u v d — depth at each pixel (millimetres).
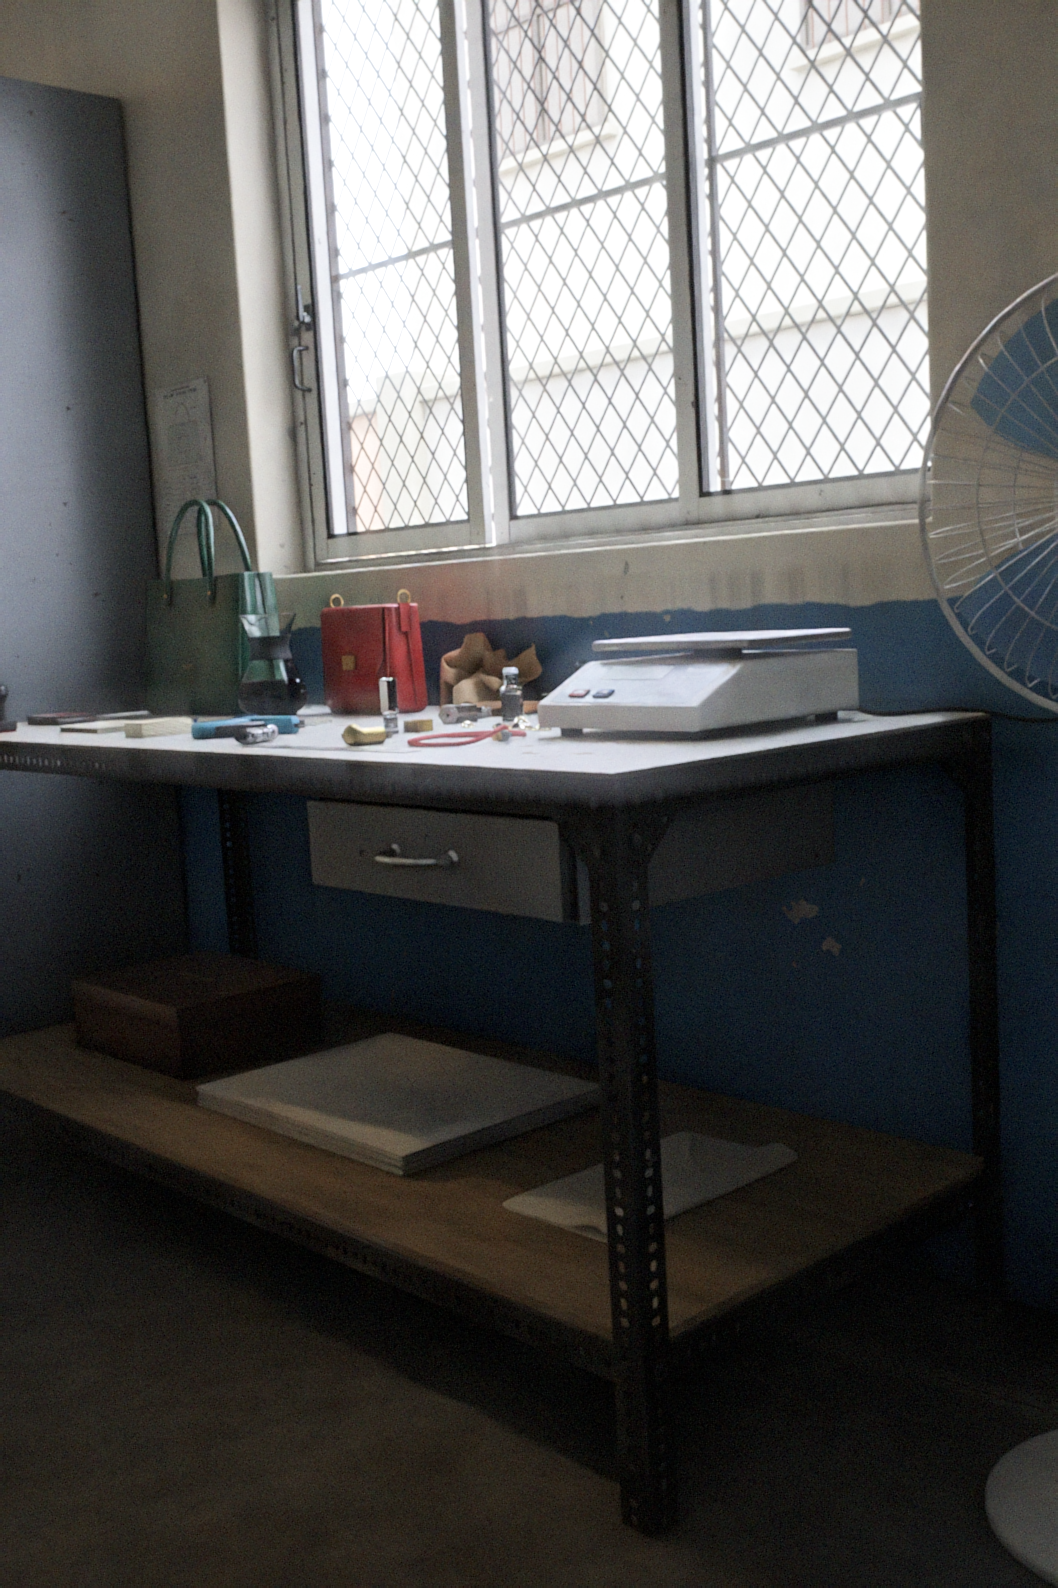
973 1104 2022
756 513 2374
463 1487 1691
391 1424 1830
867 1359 1922
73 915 3251
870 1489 1645
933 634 2020
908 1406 1807
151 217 3221
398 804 1944
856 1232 1805
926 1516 1592
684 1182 1932
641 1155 1543
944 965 2067
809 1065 2248
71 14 3352
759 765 1642
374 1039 2619
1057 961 1948
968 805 1976
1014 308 1465
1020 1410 1785
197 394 3169
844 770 1742
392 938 2921
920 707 2047
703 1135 2146
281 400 3109
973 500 1957
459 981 2795
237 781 1967
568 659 2503
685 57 2374
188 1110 2389
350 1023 2846
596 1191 1965
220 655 2737
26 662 3156
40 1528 1657
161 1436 1832
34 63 3488
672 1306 1639
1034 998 1977
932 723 1855
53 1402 1926
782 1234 1807
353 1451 1776
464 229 2719
